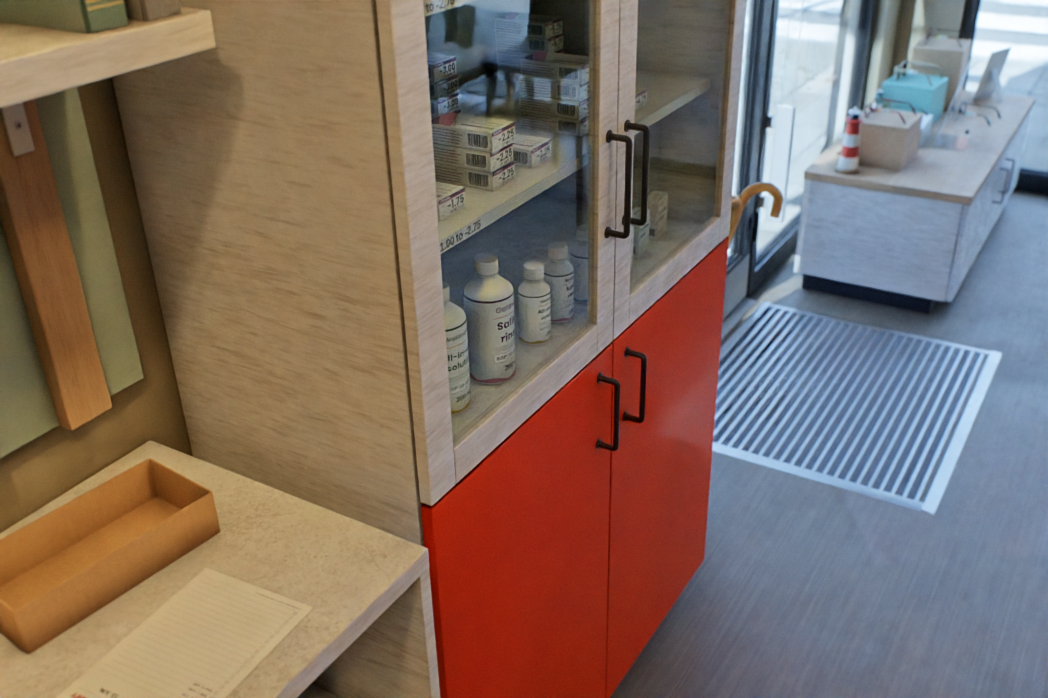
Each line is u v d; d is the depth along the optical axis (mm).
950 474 2803
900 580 2444
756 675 2200
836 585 2435
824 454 2893
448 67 1564
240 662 1040
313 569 1160
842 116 4602
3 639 1077
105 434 1337
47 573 1161
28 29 933
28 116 1092
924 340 3449
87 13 898
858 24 4354
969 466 2833
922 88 3927
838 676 2191
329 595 1123
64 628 1081
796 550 2547
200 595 1127
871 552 2534
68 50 874
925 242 3490
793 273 3939
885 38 4414
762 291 3810
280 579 1147
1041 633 2285
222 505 1267
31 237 1129
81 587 1084
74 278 1188
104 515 1226
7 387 1174
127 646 1063
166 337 1387
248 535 1215
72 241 1202
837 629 2311
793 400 3140
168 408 1419
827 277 3726
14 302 1156
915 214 3467
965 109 4124
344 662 1352
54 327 1180
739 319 3621
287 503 1267
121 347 1299
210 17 994
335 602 1113
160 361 1388
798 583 2444
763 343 3459
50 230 1147
